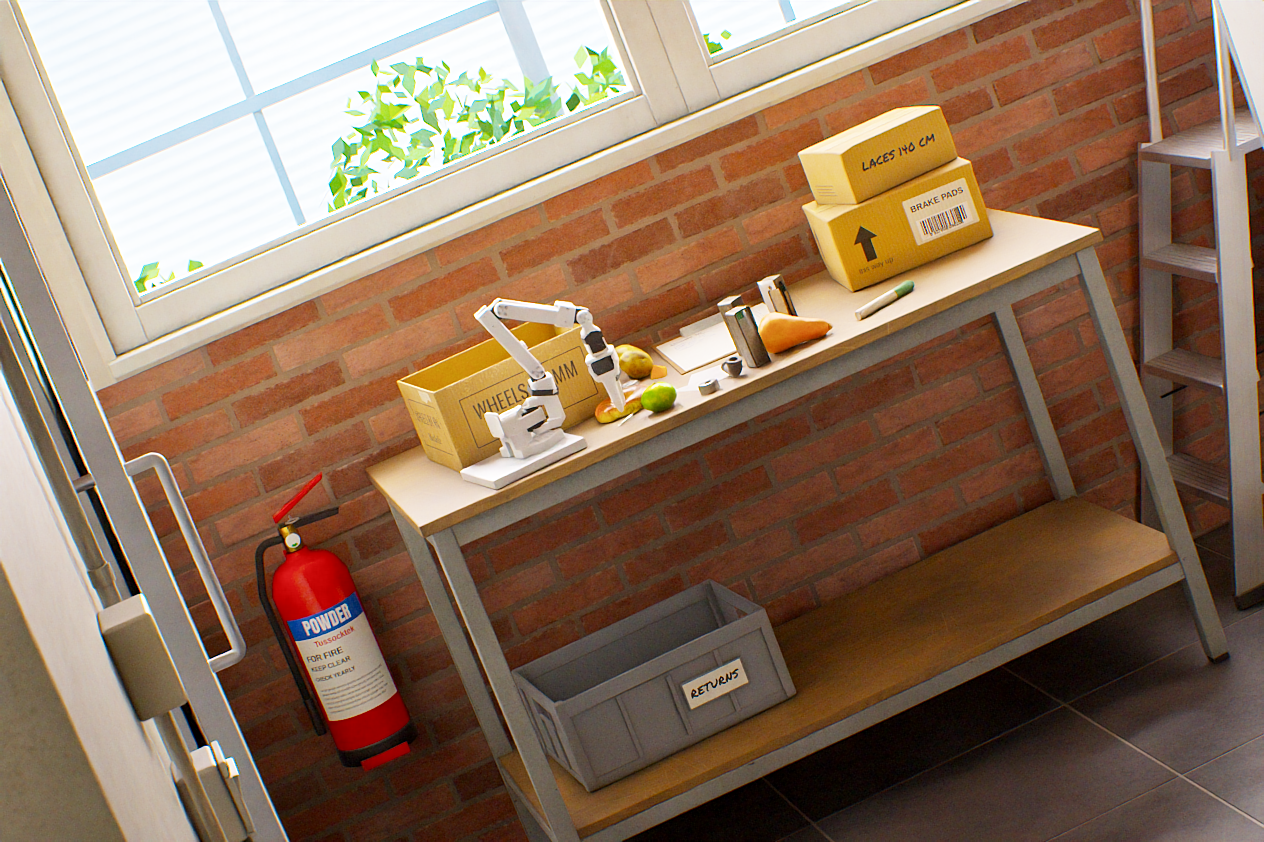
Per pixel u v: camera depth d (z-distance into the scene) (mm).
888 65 5267
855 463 5362
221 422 5073
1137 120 5401
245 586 5127
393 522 5174
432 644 5225
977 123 5326
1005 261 4734
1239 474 5059
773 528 5346
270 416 5095
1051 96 5353
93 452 3492
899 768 5000
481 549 5221
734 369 4648
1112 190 5408
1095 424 5467
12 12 4911
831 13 5273
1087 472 5476
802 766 5189
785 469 5334
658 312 5231
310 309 5082
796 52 5252
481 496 4540
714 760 4732
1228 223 5012
